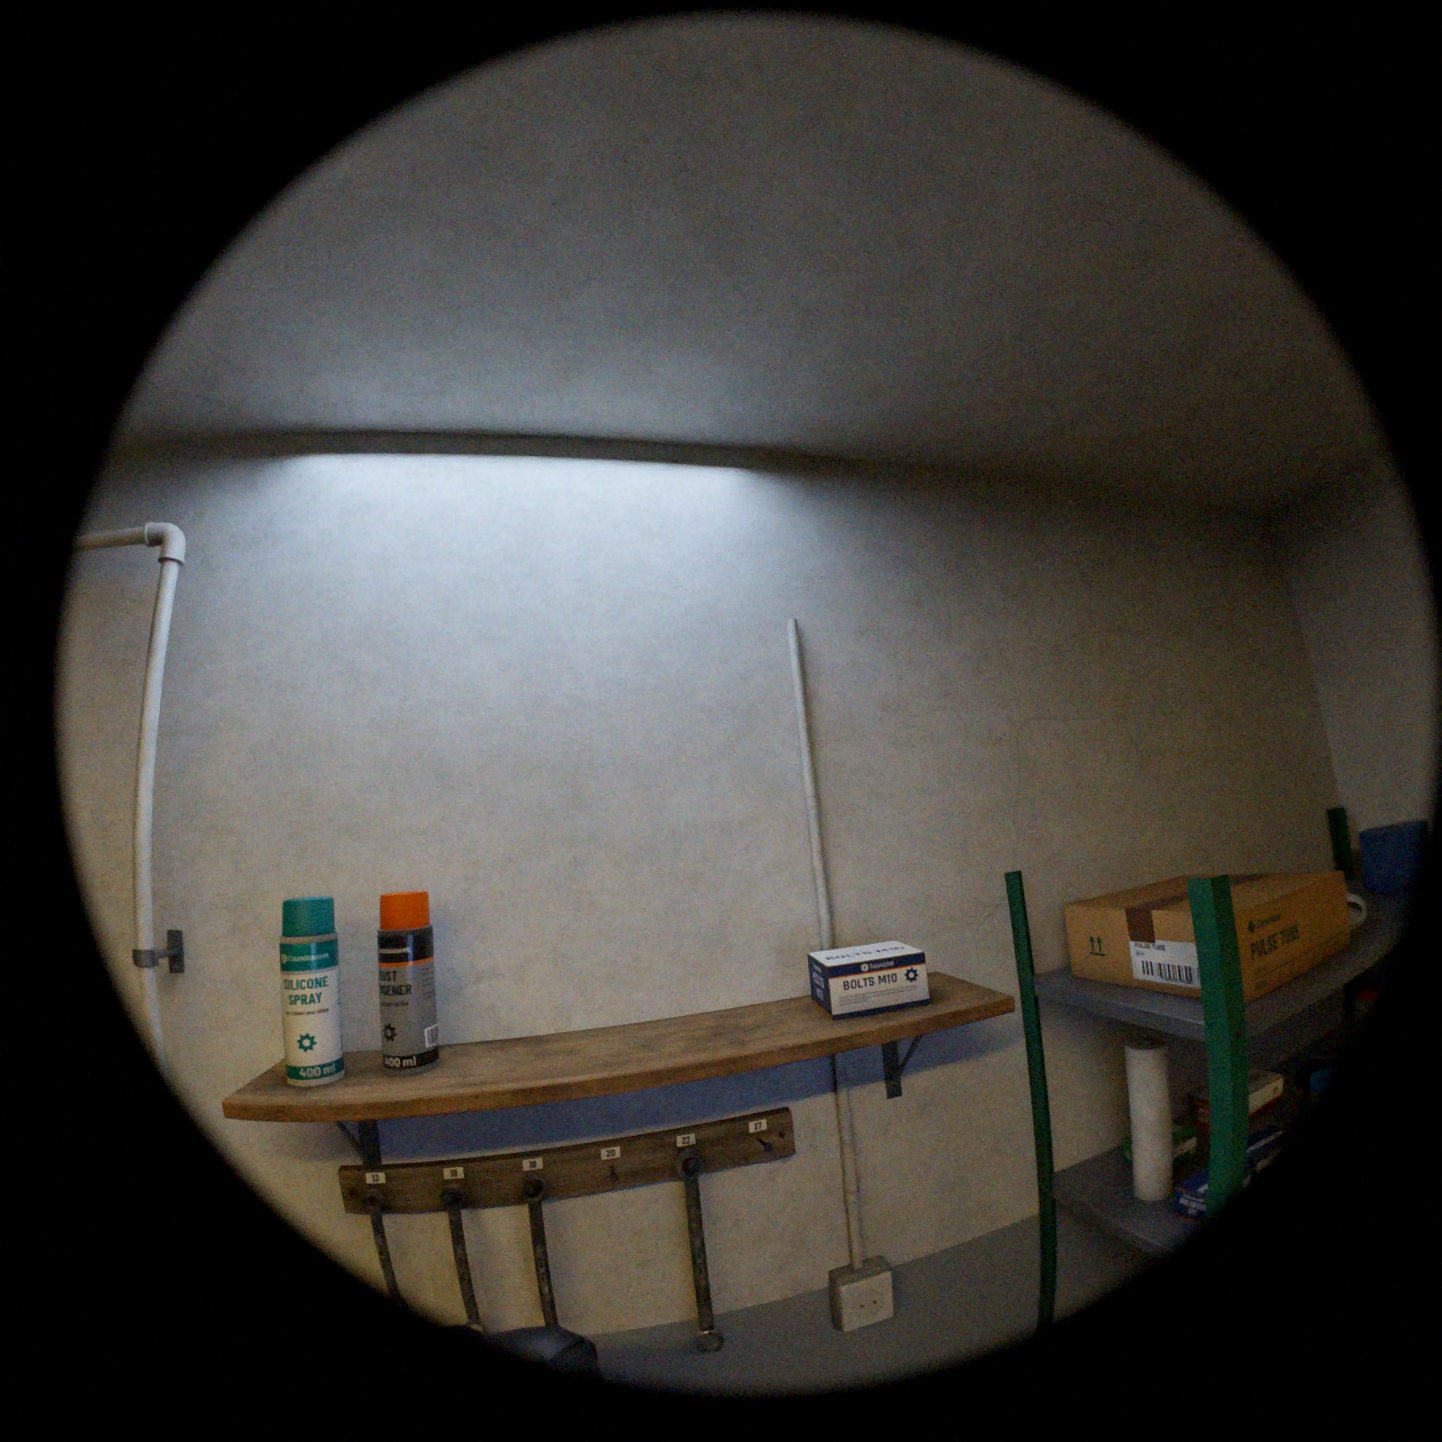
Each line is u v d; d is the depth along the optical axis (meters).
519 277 0.693
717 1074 0.665
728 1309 0.766
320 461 0.898
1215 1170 0.602
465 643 0.896
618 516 1.005
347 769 0.814
